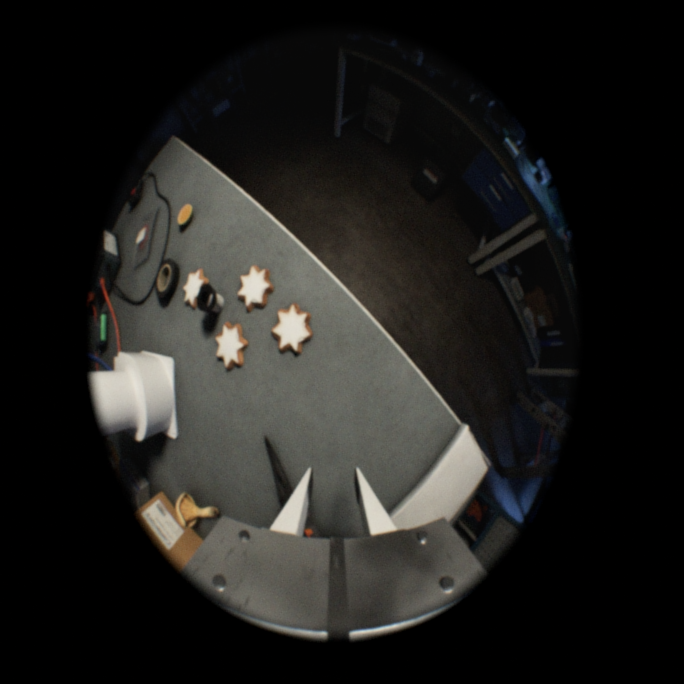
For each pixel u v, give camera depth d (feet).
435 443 0.818
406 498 0.753
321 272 0.861
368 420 0.816
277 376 0.813
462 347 3.521
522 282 2.954
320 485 0.776
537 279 2.746
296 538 0.213
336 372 0.827
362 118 4.011
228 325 0.802
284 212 3.574
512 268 3.053
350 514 0.766
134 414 0.468
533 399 3.551
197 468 0.737
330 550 0.191
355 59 4.665
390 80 2.591
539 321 2.880
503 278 3.207
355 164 3.781
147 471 0.681
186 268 0.831
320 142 3.816
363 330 0.848
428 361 3.455
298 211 3.589
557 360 2.541
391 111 2.863
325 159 3.757
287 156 3.729
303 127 3.864
